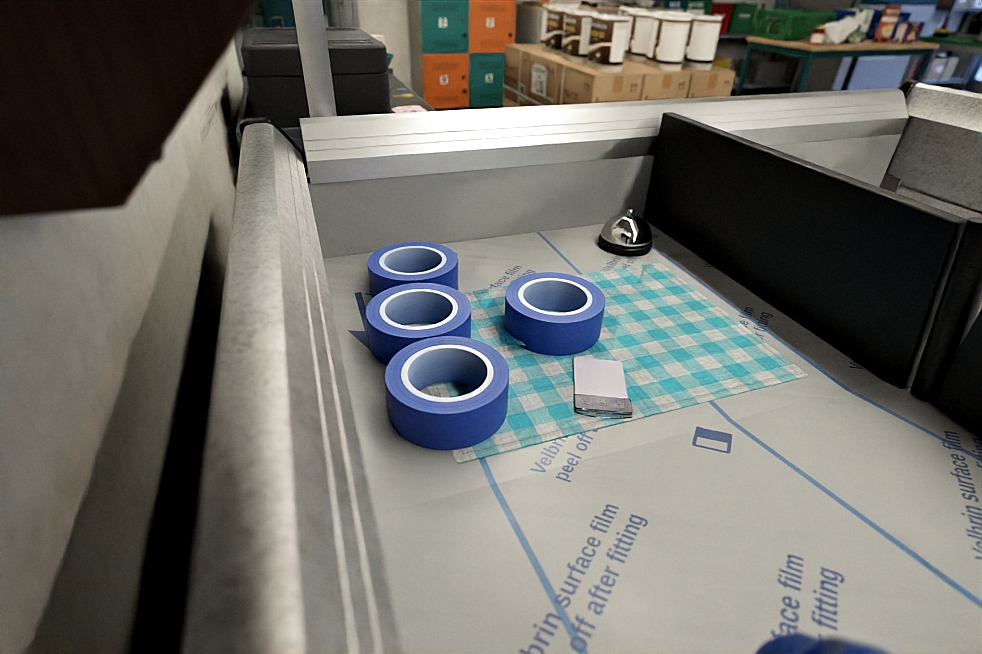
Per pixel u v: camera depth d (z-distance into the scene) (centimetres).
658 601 34.9
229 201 92.7
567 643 32.5
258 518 20.5
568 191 88.3
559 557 38.4
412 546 39.8
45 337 24.7
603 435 50.9
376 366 58.9
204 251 64.0
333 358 34.9
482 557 38.7
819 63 549.8
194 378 49.4
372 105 105.7
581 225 92.8
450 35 433.8
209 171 77.6
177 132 60.6
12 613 19.2
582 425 51.8
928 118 102.1
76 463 25.5
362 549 23.2
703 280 77.3
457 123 78.6
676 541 39.4
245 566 18.9
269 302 33.7
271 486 21.8
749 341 64.4
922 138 103.6
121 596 27.6
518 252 83.5
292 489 22.1
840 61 529.6
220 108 102.7
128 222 38.8
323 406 29.1
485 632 33.3
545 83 289.0
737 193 74.0
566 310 68.3
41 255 25.6
